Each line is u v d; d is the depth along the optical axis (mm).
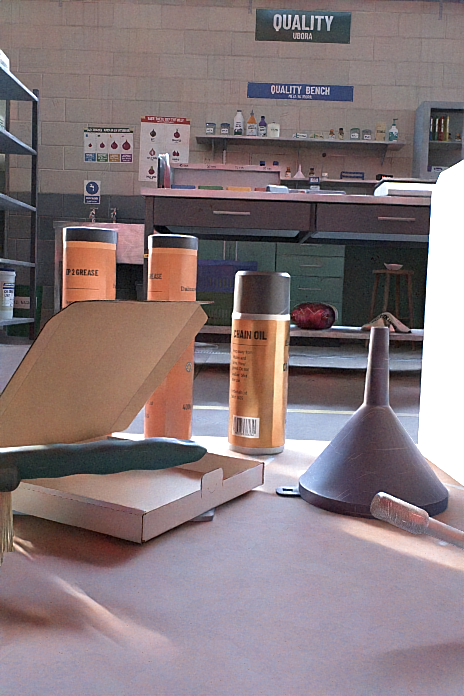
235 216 3138
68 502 486
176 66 5754
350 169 5808
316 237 3655
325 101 5767
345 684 307
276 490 601
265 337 731
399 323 3362
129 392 659
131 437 808
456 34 5720
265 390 736
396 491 546
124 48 5747
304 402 2489
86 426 645
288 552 463
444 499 566
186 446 452
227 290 3400
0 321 4339
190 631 350
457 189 666
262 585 409
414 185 3220
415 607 387
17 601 376
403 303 5858
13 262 4490
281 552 462
